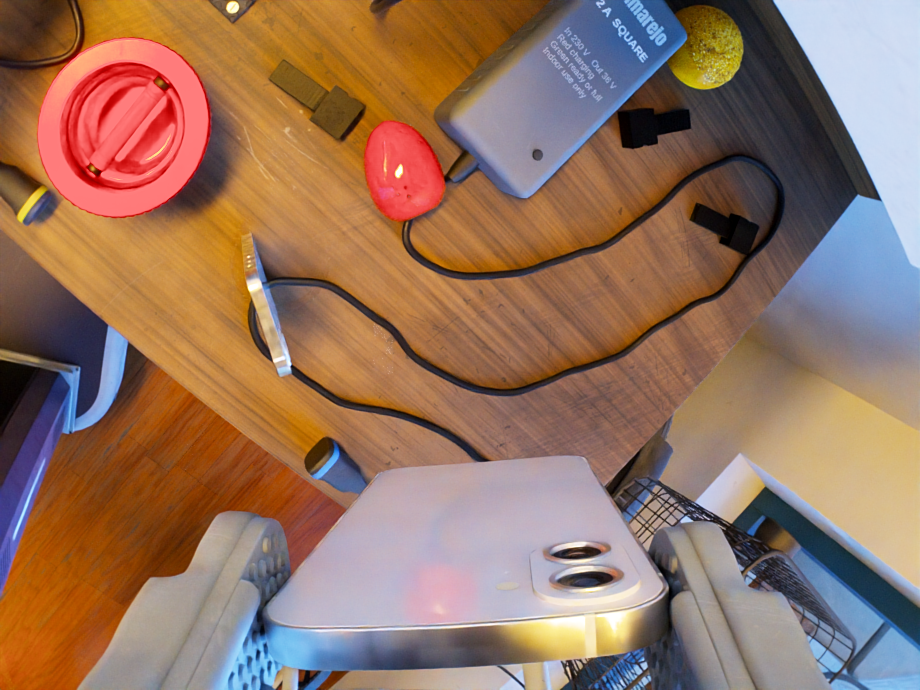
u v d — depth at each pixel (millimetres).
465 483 197
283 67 461
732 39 525
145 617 88
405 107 505
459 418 600
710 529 114
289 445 562
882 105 207
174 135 452
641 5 475
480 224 551
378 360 562
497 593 110
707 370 667
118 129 396
